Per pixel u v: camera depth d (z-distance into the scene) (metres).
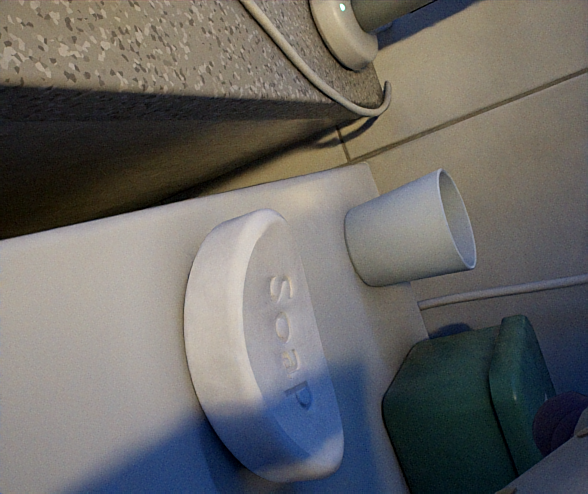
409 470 0.303
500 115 0.422
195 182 0.517
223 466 0.190
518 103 0.416
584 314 0.426
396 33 0.442
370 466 0.280
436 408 0.288
